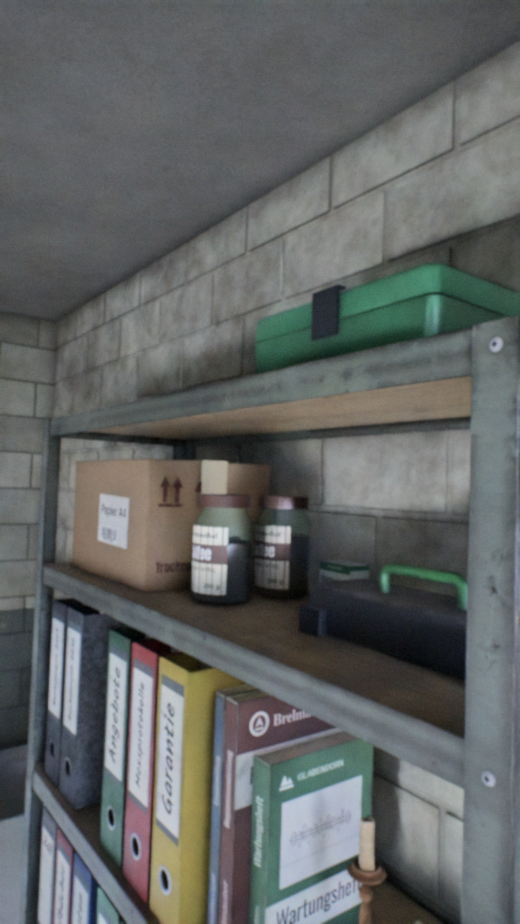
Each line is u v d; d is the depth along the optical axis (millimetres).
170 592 920
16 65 841
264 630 699
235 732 698
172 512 937
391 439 902
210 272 1357
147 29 766
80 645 1024
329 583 705
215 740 730
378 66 819
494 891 385
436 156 862
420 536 849
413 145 895
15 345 2128
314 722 764
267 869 676
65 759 1051
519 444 389
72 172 1129
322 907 723
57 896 1050
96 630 1036
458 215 825
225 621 738
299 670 552
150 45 794
